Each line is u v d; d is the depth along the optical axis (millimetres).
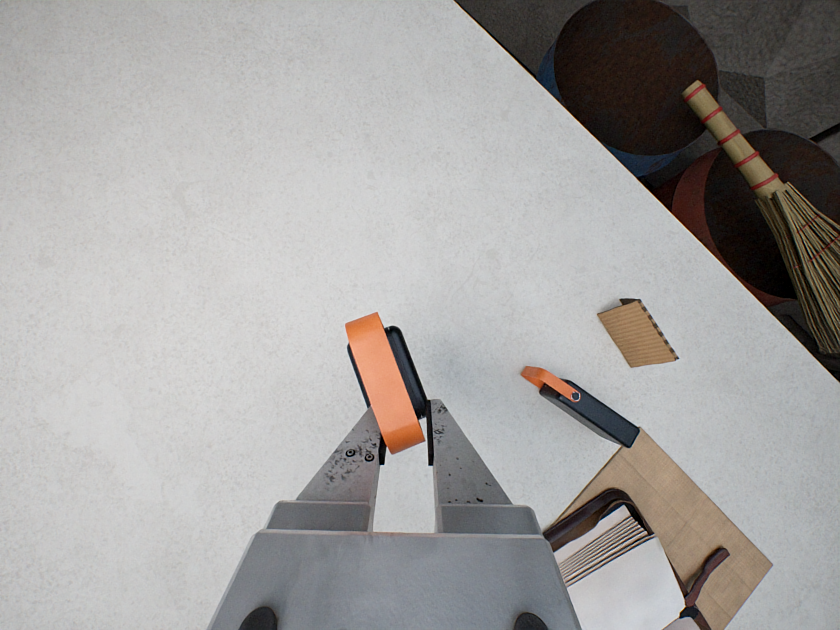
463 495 88
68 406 377
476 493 89
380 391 109
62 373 380
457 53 454
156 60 423
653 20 758
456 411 409
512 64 459
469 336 419
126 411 381
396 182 430
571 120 457
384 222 424
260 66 432
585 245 441
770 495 428
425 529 393
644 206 453
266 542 59
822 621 417
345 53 442
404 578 53
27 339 381
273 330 402
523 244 435
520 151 447
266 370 397
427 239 426
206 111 421
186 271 401
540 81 747
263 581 53
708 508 416
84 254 394
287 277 409
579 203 446
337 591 52
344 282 413
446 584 53
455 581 53
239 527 379
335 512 80
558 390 357
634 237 448
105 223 399
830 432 442
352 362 148
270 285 407
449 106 446
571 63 889
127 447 378
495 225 435
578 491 410
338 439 396
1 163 397
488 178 440
